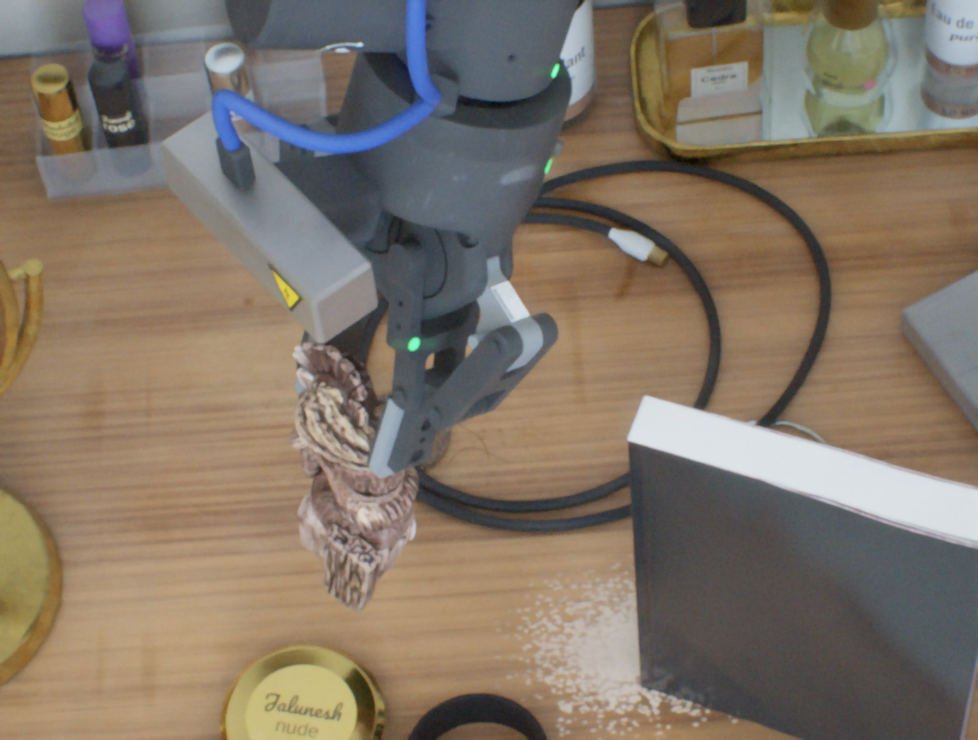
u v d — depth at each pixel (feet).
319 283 2.958
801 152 4.371
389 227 3.242
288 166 3.075
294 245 2.989
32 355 4.299
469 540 4.077
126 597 4.065
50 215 4.438
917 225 4.314
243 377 4.251
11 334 3.625
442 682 3.959
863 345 4.205
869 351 4.199
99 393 4.254
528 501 4.085
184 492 4.152
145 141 4.404
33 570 4.049
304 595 4.047
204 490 4.151
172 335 4.301
